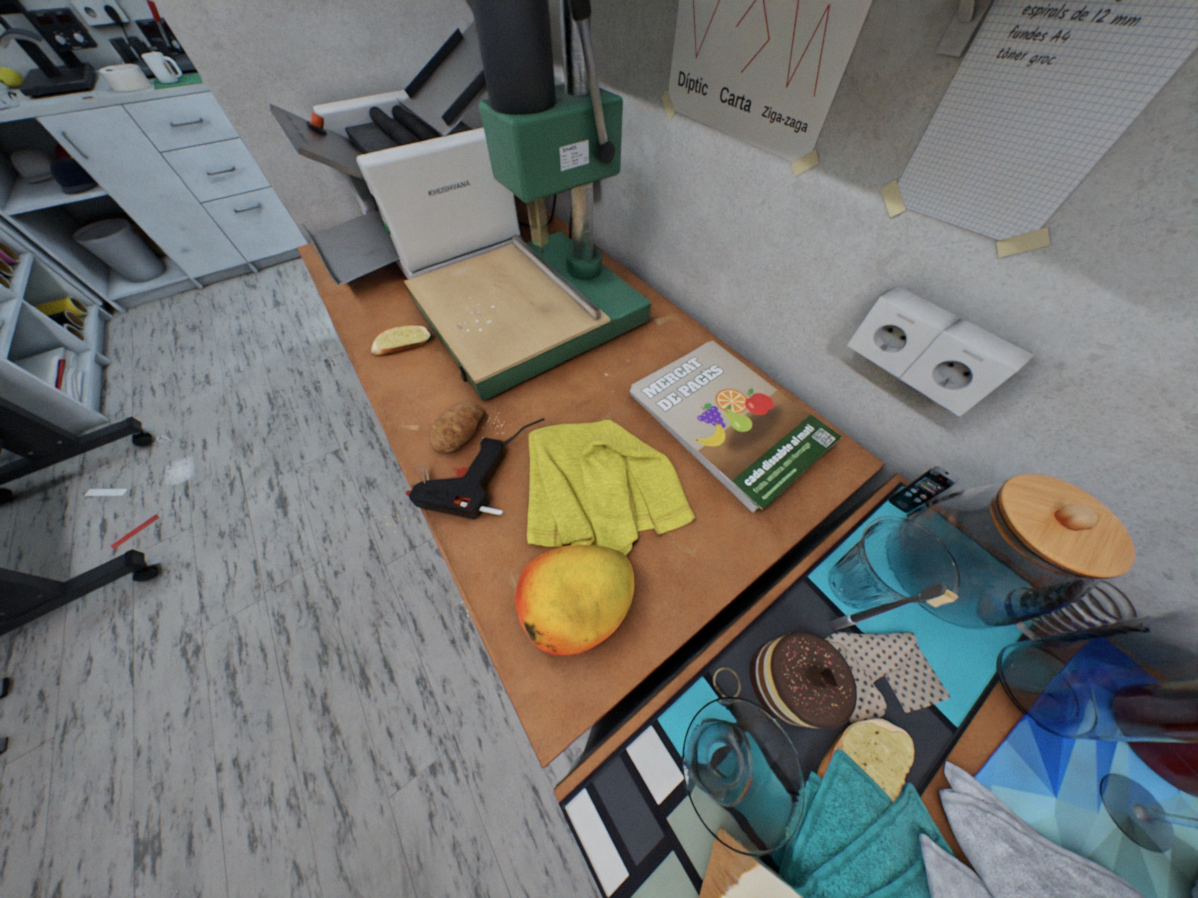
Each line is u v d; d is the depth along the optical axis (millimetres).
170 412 1844
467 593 514
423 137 803
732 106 574
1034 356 433
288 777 1082
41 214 2061
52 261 2007
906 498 560
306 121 814
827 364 649
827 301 598
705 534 561
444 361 769
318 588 1376
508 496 597
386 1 841
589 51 511
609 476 593
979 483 543
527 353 691
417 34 902
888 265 507
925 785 402
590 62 521
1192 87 290
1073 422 432
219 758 1106
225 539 1481
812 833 361
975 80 373
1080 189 354
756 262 668
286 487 1611
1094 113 328
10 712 1169
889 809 371
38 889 961
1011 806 391
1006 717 436
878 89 434
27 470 1533
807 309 631
